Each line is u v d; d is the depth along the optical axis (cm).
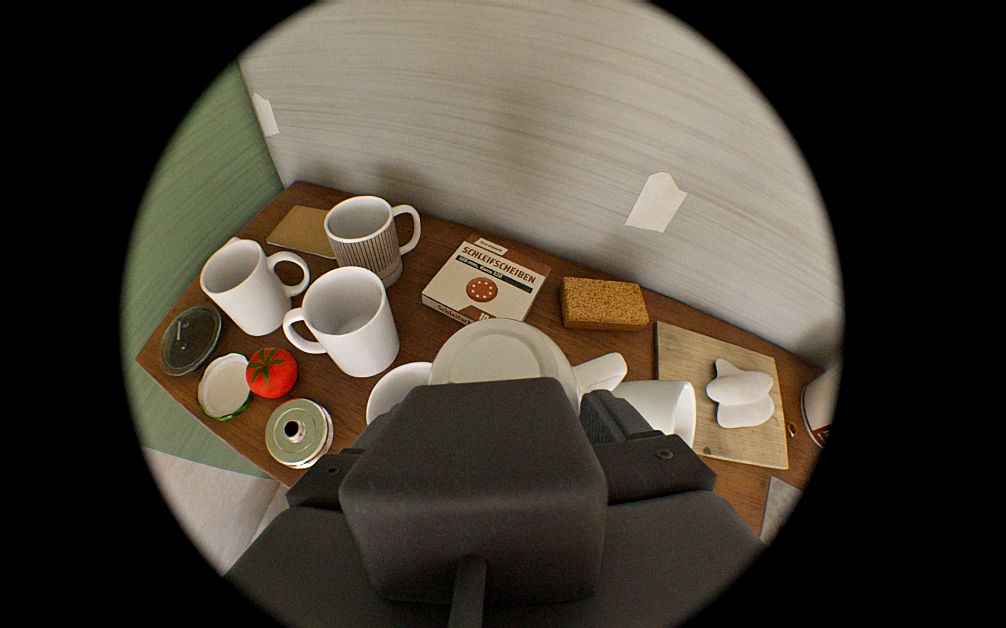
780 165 23.5
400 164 43.5
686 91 23.1
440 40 27.4
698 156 27.5
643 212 35.7
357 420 32.0
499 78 29.2
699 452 31.3
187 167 35.4
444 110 34.5
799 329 37.1
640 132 28.4
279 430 28.9
